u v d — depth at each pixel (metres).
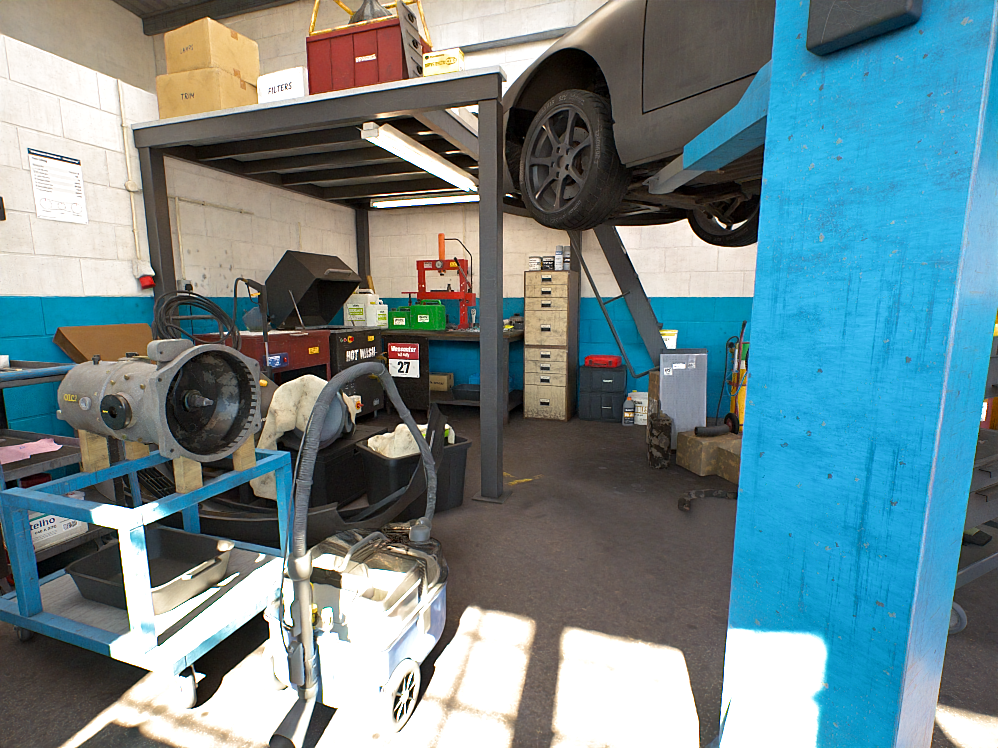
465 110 3.596
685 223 4.564
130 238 3.278
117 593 1.509
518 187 3.042
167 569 1.759
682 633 1.675
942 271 0.731
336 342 4.053
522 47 4.804
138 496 1.982
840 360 0.850
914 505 0.783
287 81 2.902
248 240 4.179
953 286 0.722
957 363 0.764
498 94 2.450
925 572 0.810
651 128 1.963
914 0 0.699
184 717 1.340
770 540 0.977
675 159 1.866
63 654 1.578
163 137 3.166
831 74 0.823
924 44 0.725
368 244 5.580
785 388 0.928
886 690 0.838
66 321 2.956
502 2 4.803
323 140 3.246
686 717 1.338
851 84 0.802
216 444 1.595
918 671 0.864
